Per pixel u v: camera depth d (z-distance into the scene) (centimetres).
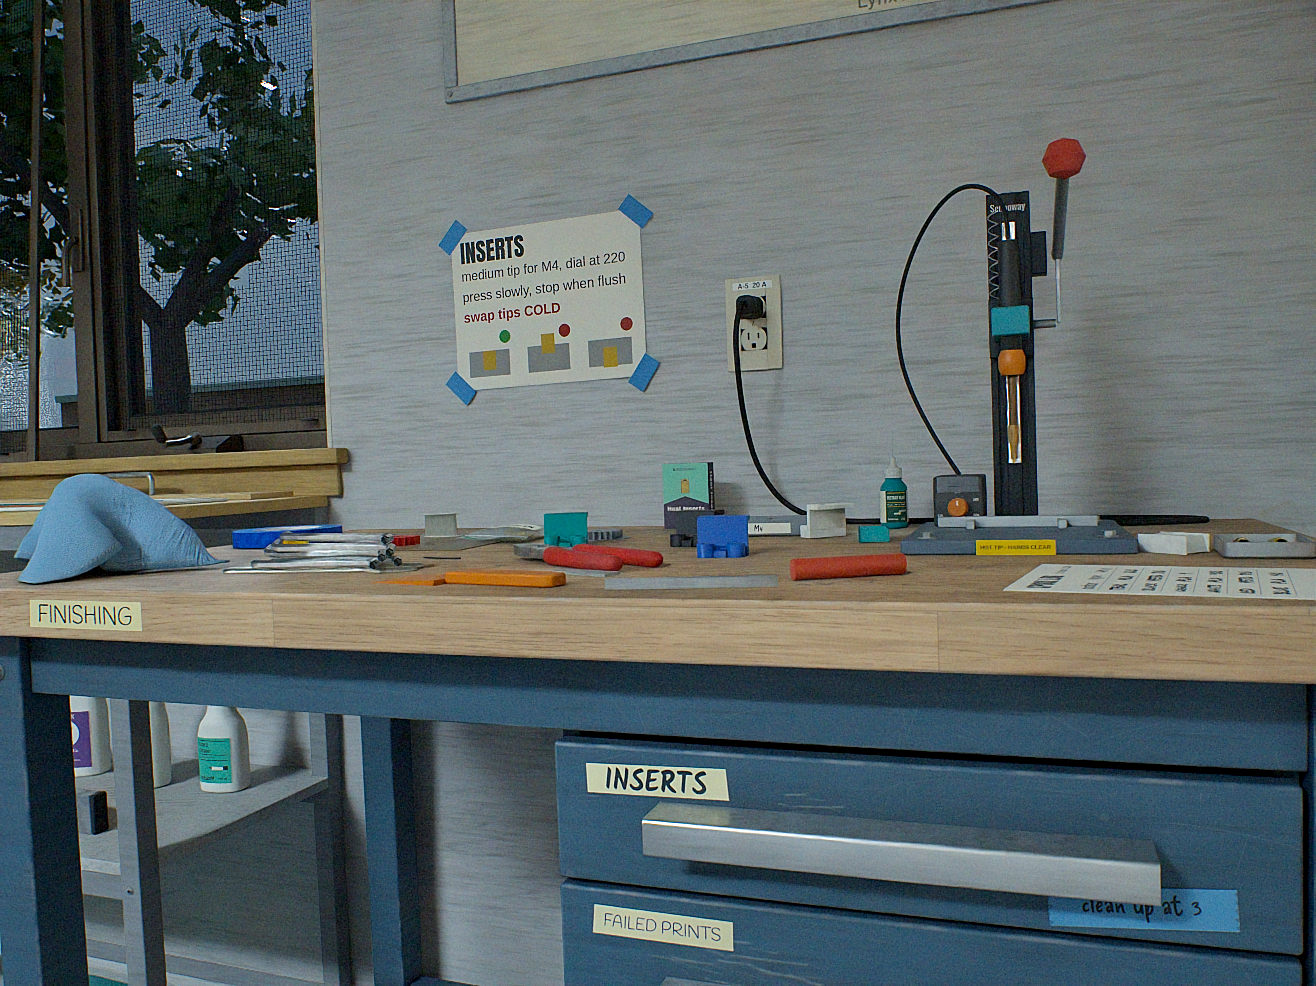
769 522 106.6
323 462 144.8
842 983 63.4
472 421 139.7
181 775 149.1
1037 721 59.6
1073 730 58.9
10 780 87.4
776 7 122.6
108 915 166.9
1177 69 108.7
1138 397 111.4
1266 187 106.3
